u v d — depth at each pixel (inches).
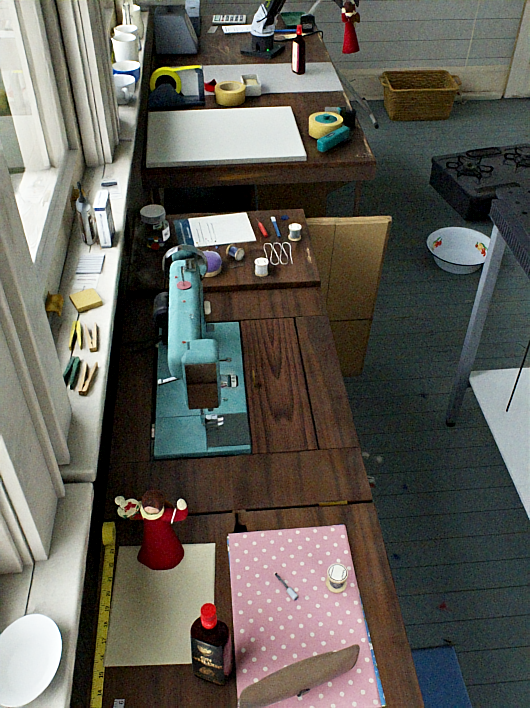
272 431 53.52
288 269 68.23
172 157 85.85
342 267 83.25
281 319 63.61
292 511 48.09
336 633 41.61
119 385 57.14
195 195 137.11
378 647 41.04
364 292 86.88
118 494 49.07
